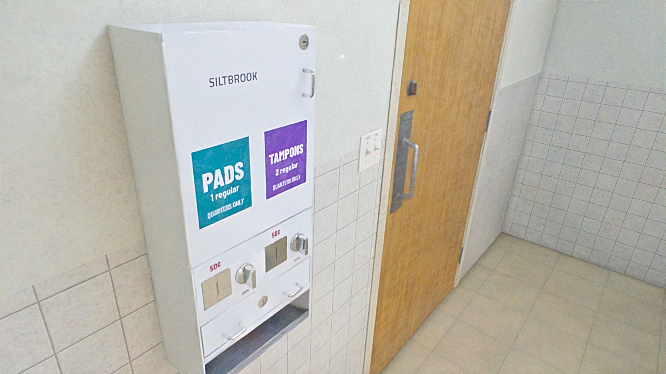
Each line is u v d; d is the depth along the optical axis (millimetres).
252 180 720
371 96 1201
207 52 577
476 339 2202
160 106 573
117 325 756
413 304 2064
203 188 641
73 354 705
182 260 678
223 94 619
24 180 572
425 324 2288
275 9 830
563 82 2665
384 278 1677
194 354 767
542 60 2666
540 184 2948
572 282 2687
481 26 1704
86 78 596
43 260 622
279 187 781
